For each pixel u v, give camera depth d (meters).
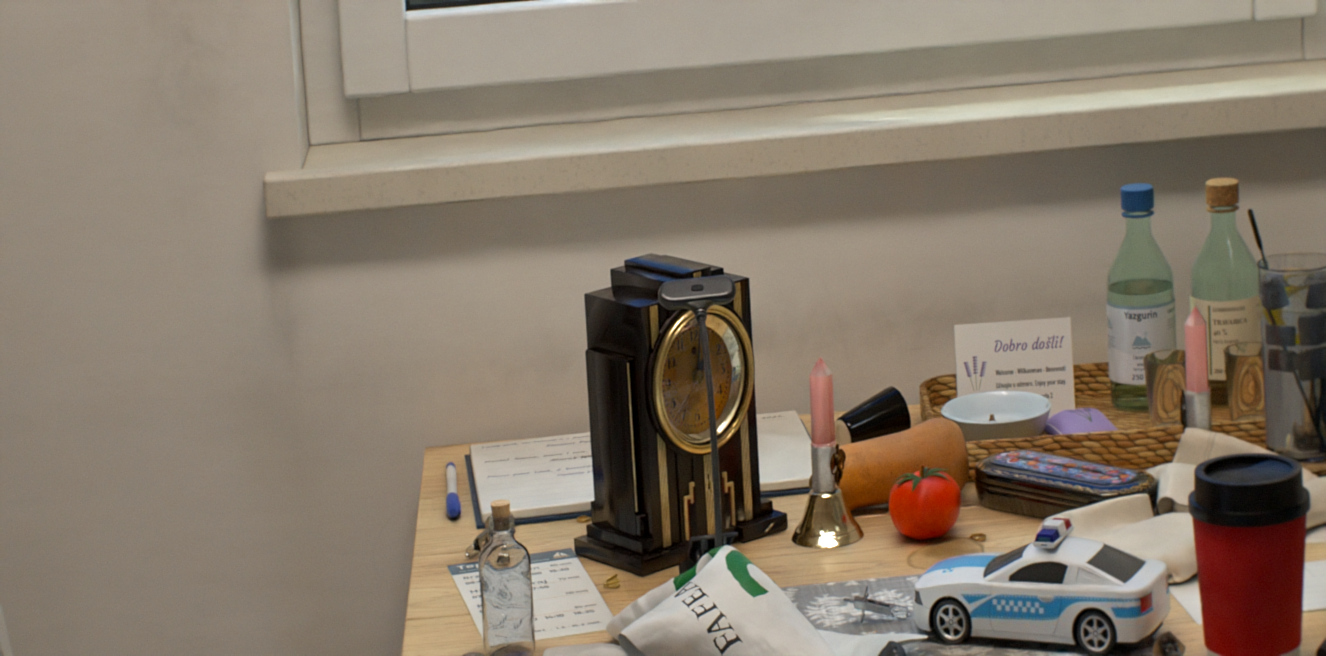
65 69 3.283
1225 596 2.573
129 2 3.274
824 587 2.852
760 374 3.351
